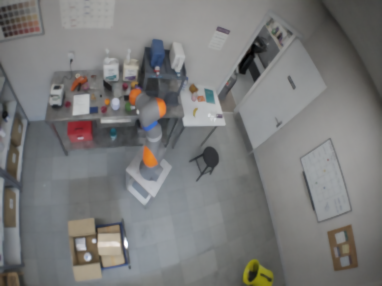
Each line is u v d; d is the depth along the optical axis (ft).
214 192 9.614
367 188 5.045
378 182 4.536
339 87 6.255
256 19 6.178
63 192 6.262
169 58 6.387
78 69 5.675
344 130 6.193
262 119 10.319
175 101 6.980
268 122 9.921
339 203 6.352
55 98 4.583
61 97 4.754
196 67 7.790
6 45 3.157
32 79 4.853
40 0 2.972
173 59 5.967
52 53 4.572
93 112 5.337
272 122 9.650
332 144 6.784
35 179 5.741
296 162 8.907
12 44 3.305
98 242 4.893
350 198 5.848
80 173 6.945
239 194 10.276
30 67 4.422
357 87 5.372
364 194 5.170
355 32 2.473
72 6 3.720
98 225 6.088
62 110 4.857
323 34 6.601
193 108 8.041
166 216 8.010
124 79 6.275
